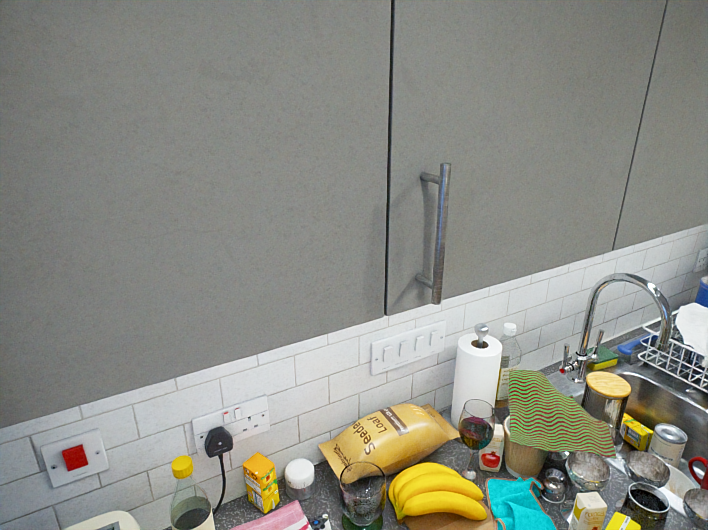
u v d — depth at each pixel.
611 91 0.658
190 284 0.451
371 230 0.534
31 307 0.390
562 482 0.956
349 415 1.076
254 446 0.969
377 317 0.582
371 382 1.075
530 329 1.315
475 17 0.509
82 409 0.768
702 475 1.244
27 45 0.334
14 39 0.329
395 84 0.488
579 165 0.677
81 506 0.824
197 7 0.377
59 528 0.817
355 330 1.000
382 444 0.980
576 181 0.685
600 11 0.597
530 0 0.537
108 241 0.402
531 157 0.623
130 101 0.376
